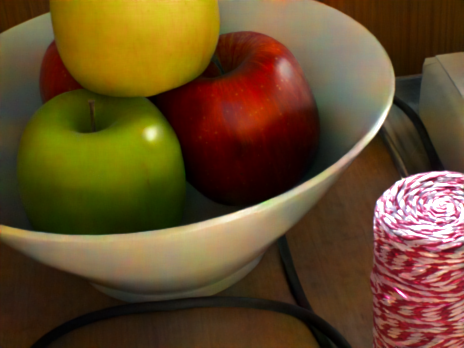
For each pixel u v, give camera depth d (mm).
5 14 574
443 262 287
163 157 369
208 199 460
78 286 438
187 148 394
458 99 457
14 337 412
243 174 394
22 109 469
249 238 349
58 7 362
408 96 539
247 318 408
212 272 381
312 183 333
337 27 450
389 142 481
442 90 472
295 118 393
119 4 346
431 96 485
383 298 315
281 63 391
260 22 484
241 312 412
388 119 531
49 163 358
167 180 371
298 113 394
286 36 475
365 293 414
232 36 415
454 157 451
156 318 414
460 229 291
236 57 409
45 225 372
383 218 301
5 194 429
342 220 461
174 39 359
